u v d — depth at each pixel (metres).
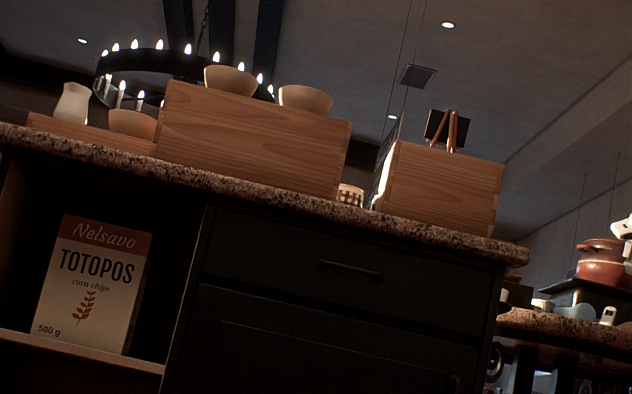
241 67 6.627
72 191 2.372
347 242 2.050
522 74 9.240
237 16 9.408
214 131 2.061
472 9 8.146
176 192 2.036
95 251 2.113
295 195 2.019
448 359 2.022
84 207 2.546
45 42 11.450
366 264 2.045
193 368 1.969
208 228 2.027
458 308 2.045
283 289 2.018
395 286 2.042
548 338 2.718
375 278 2.037
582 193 10.964
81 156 1.994
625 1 7.440
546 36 8.332
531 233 13.255
